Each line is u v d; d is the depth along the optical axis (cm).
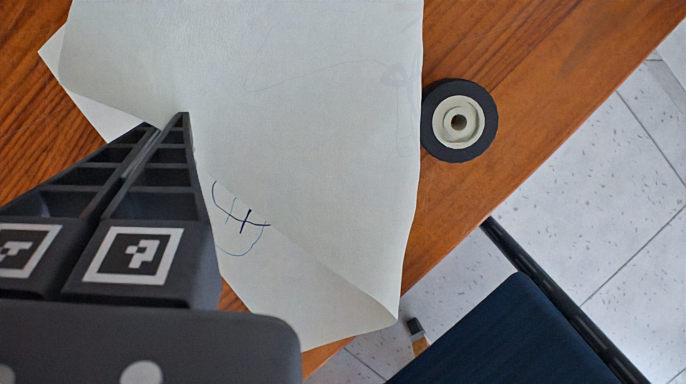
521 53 22.0
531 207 103.4
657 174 102.1
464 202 23.8
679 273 109.1
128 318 6.6
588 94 22.5
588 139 99.6
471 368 40.0
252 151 17.1
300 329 25.0
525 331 38.2
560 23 21.6
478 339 41.8
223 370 6.0
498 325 41.1
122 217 10.3
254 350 6.4
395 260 18.6
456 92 20.5
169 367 6.0
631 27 21.7
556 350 34.5
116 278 8.0
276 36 15.7
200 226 9.5
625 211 104.3
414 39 16.7
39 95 21.9
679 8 21.5
